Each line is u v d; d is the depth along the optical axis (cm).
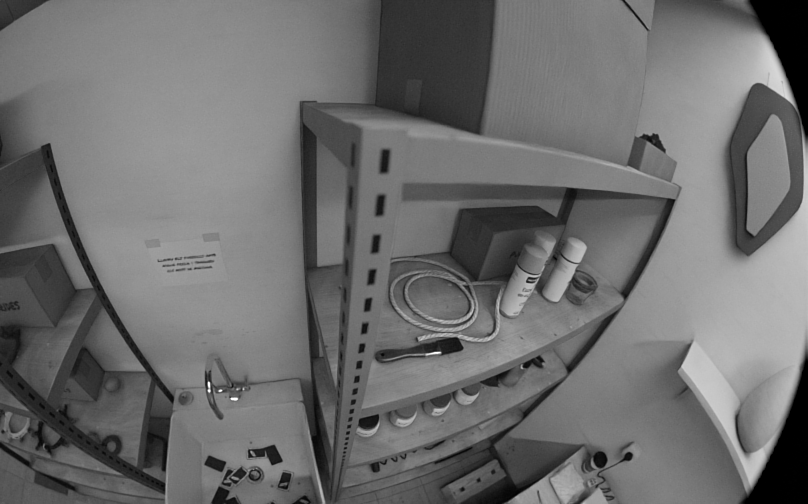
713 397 19.8
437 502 118.2
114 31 35.3
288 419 106.3
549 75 22.3
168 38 40.8
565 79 22.8
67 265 59.3
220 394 99.5
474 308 66.7
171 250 66.9
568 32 19.3
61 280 55.6
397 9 34.7
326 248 78.5
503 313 63.8
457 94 27.1
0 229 44.9
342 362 35.9
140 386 82.9
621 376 66.7
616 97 25.4
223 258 72.3
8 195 42.2
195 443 97.3
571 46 20.4
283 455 104.4
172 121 50.8
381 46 43.5
